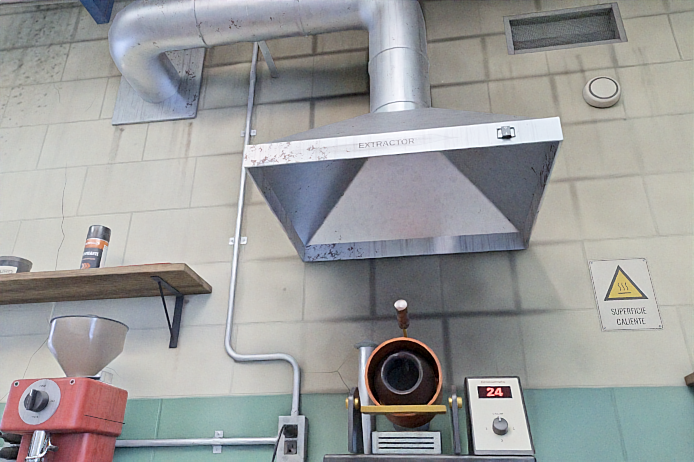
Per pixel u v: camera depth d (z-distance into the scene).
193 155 1.913
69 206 1.900
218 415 1.519
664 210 1.572
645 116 1.708
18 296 1.693
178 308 1.665
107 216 1.859
